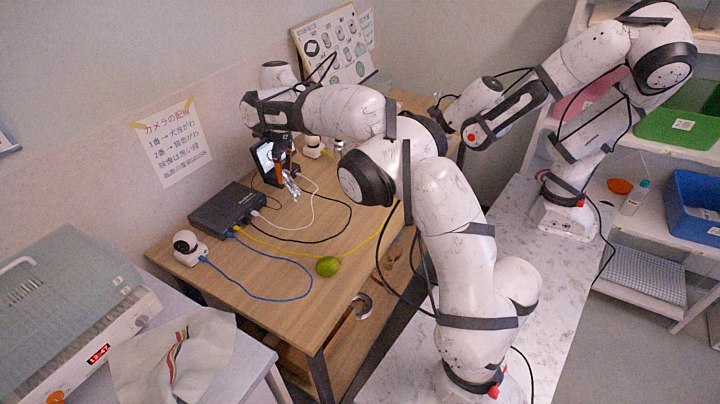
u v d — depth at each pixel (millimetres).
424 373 896
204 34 1036
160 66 956
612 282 1761
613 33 741
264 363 768
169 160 1068
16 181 768
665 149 1239
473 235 559
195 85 1064
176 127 1053
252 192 1212
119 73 875
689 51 688
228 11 1079
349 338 1544
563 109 1359
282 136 1016
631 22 757
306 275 1010
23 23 698
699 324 1714
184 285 1195
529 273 650
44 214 833
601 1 1332
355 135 633
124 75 886
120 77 879
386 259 1857
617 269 1768
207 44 1054
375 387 874
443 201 544
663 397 1483
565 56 810
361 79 1636
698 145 1213
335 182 1316
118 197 972
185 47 999
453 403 816
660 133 1246
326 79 1454
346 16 1542
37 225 828
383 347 1675
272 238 1118
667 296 1658
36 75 740
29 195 796
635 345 1647
